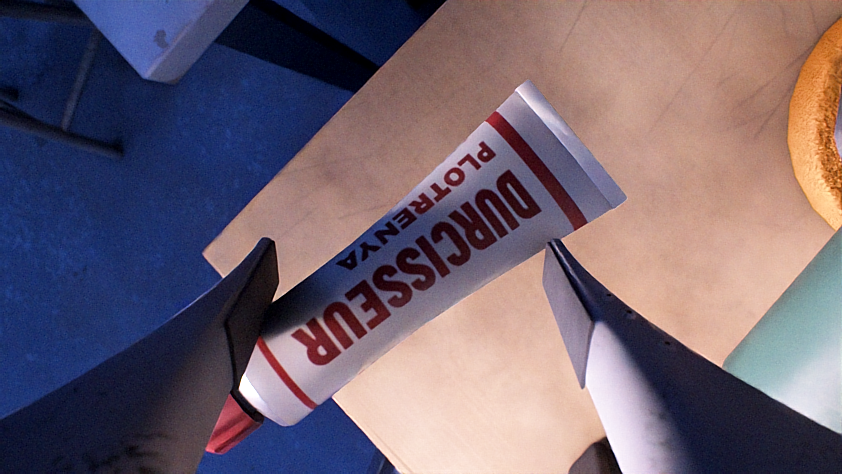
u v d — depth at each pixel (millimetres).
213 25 366
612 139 318
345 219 349
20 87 1374
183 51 365
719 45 303
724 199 313
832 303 207
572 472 333
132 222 1373
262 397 152
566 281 153
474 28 322
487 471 356
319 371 156
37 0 1337
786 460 90
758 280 316
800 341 211
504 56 322
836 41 271
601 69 314
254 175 1308
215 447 156
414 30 1052
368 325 158
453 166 177
